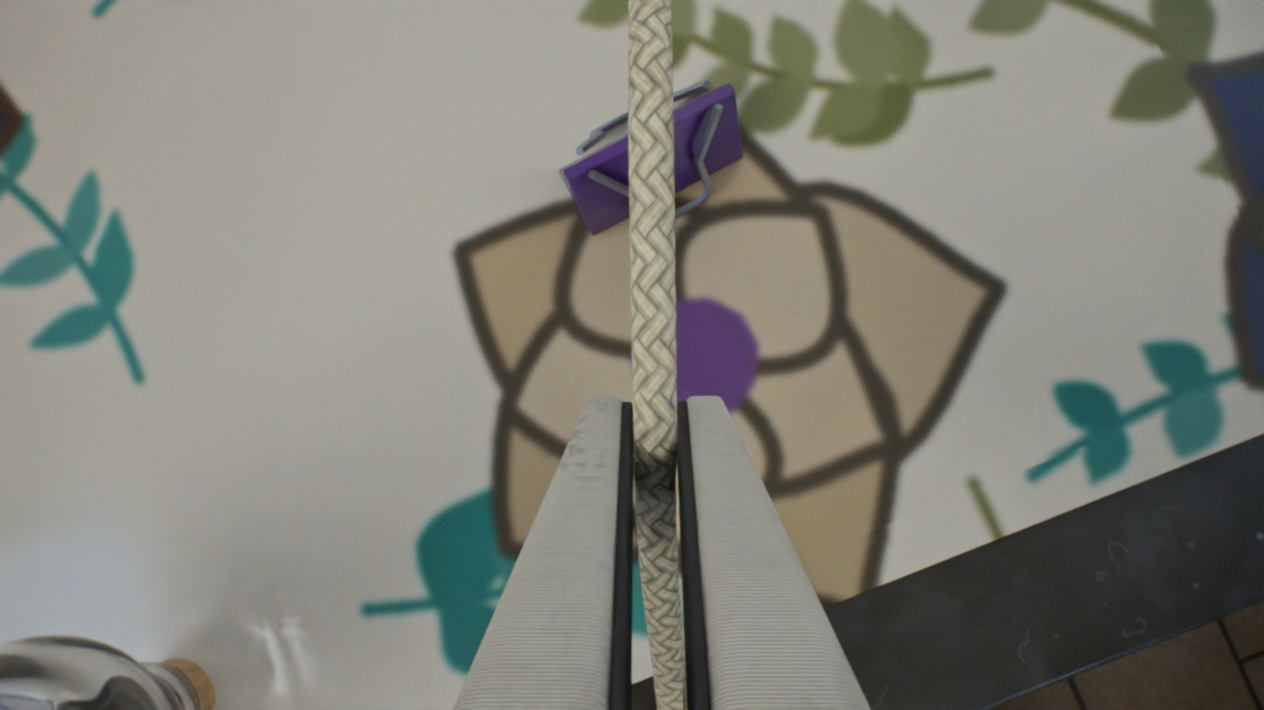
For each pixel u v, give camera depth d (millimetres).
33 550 178
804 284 174
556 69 180
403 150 180
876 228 174
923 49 176
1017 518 168
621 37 179
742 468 91
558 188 178
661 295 92
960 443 170
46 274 182
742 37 178
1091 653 166
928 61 176
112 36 185
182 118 183
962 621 168
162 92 184
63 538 177
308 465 176
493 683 69
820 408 172
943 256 173
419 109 181
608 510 87
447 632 172
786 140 176
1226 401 168
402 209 179
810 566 169
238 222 181
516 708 67
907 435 170
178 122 183
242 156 182
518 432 174
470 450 175
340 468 176
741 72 178
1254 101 172
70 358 180
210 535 176
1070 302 171
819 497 170
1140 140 172
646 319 92
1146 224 171
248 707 173
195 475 177
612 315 175
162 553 176
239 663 174
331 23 183
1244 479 167
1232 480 167
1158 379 169
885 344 172
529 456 174
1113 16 175
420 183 179
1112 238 171
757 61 178
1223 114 172
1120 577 167
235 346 179
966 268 172
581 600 76
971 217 173
